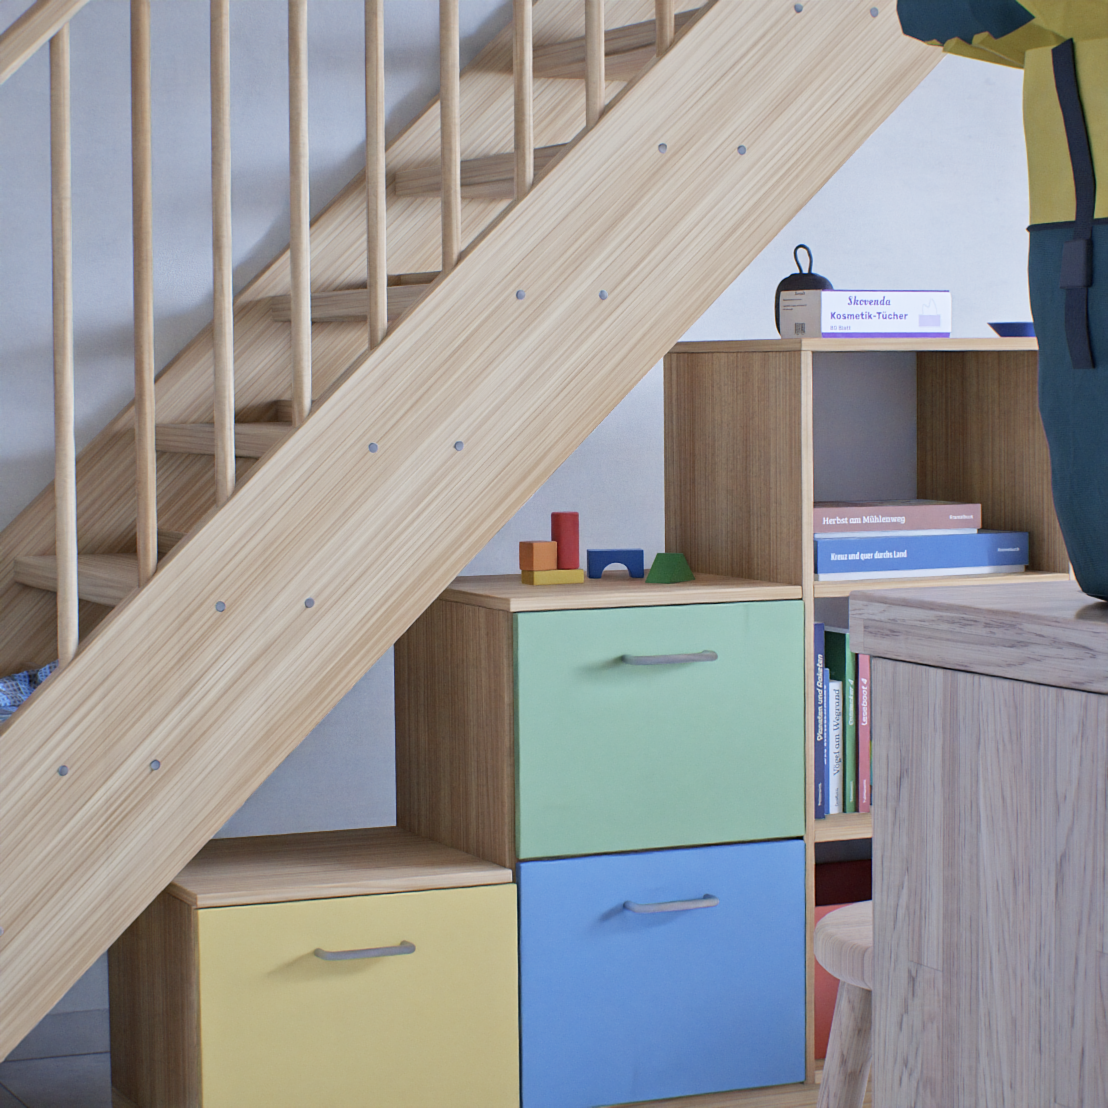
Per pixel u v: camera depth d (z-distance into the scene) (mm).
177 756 3865
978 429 4618
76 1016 4745
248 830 4855
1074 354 1765
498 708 4091
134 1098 4190
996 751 1803
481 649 4139
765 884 4222
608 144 4070
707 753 4176
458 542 4009
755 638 4198
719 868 4192
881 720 1927
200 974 3893
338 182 4866
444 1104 4040
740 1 4140
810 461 4220
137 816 3847
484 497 4021
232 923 3907
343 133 4865
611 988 4133
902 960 1911
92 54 4691
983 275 5365
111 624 3821
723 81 4135
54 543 4661
